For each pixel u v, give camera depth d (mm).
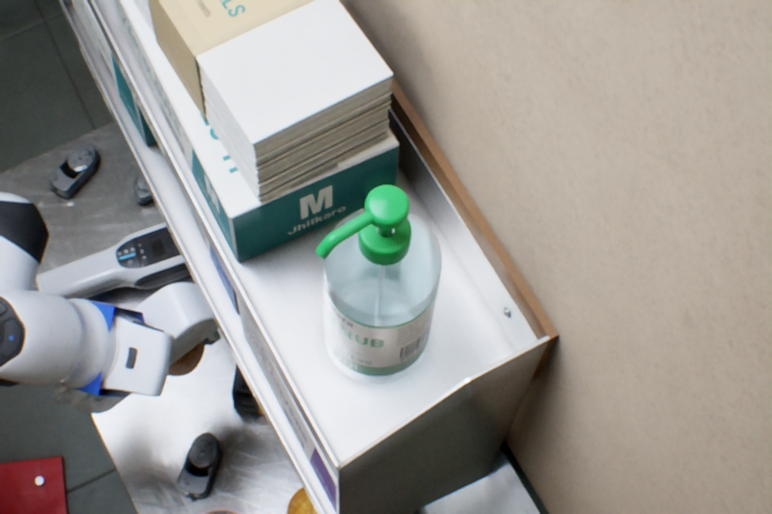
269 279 825
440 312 820
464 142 746
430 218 851
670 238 547
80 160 1598
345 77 723
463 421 809
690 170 502
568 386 766
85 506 2251
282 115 710
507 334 809
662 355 611
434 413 749
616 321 648
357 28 740
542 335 750
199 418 1476
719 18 430
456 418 791
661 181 531
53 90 2662
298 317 813
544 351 759
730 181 475
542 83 602
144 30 827
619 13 498
